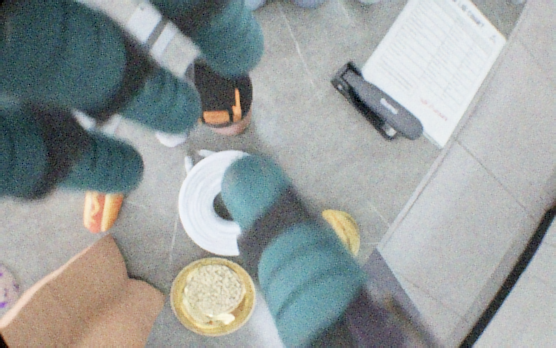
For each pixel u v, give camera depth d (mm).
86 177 95
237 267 508
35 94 52
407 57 530
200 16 79
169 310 511
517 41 1583
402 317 65
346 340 64
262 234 103
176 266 506
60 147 78
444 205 1596
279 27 494
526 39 1594
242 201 114
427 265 1616
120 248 488
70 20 51
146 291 475
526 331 1382
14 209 452
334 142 528
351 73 480
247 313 508
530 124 1647
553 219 1657
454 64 547
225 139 498
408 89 536
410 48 530
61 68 53
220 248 461
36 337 244
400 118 461
